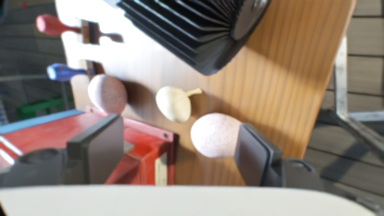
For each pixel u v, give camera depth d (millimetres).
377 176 838
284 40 174
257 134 87
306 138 189
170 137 275
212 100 231
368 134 530
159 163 262
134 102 305
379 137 490
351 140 850
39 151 56
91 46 320
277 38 176
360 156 851
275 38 177
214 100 229
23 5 1982
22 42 2239
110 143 81
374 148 464
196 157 271
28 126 303
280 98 190
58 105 1883
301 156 197
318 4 155
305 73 173
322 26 157
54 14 1739
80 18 285
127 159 218
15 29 2242
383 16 694
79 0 302
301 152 195
